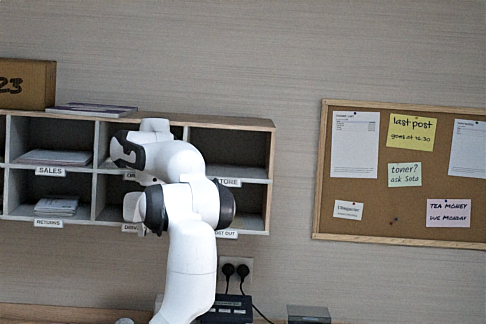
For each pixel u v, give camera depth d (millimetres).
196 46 3107
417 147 3147
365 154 3148
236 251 3190
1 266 3184
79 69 3110
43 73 2841
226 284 3203
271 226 3182
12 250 3178
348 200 3166
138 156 2415
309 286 3208
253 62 3116
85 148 3120
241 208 3152
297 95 3131
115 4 3086
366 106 3123
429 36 3114
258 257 3194
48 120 3107
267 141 3040
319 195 3155
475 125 3142
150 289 3201
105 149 3010
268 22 3101
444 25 3111
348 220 3174
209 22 3098
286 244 3190
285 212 3177
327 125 3135
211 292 2181
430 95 3138
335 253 3196
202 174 2289
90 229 3173
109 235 3177
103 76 3114
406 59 3122
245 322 2932
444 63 3126
